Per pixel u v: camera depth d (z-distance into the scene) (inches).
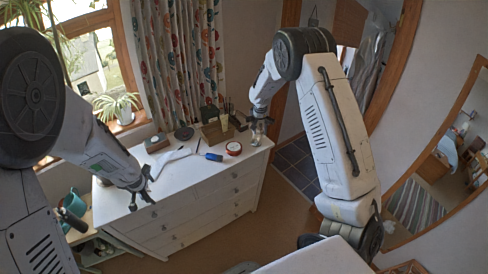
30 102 2.12
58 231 3.16
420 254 23.27
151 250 35.54
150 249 34.95
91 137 6.67
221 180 35.01
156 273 41.04
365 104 42.31
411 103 22.48
